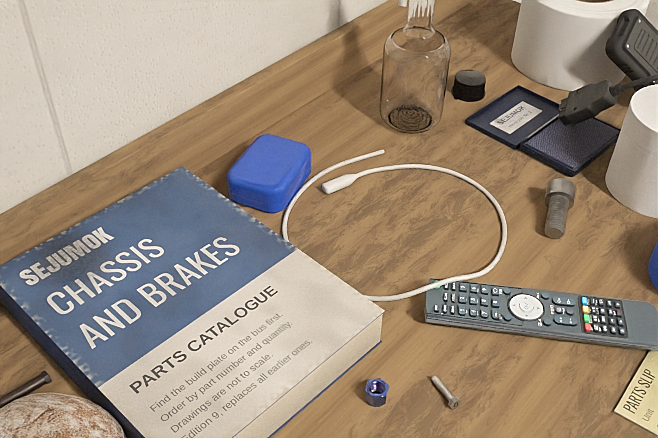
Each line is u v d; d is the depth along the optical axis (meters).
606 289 0.716
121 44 0.714
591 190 0.824
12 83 0.644
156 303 0.640
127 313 0.632
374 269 0.732
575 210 0.800
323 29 0.945
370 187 0.823
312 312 0.635
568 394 0.628
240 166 0.791
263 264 0.676
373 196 0.812
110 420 0.564
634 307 0.672
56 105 0.689
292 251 0.689
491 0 1.158
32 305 0.637
